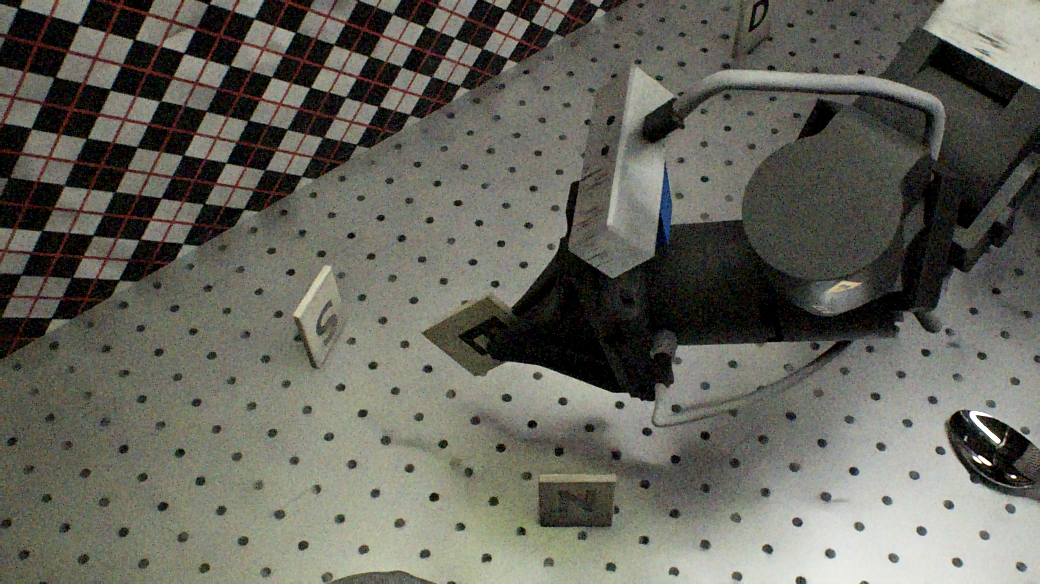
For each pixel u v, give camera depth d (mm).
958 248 442
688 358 680
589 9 867
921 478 627
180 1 606
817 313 422
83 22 574
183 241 727
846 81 407
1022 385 664
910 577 591
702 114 812
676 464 635
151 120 645
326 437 653
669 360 466
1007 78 441
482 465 636
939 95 445
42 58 571
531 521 614
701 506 618
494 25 801
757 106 816
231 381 680
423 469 635
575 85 833
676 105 414
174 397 667
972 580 590
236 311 706
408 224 750
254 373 677
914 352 680
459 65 803
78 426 656
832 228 379
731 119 808
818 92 407
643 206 409
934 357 678
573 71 843
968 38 441
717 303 457
